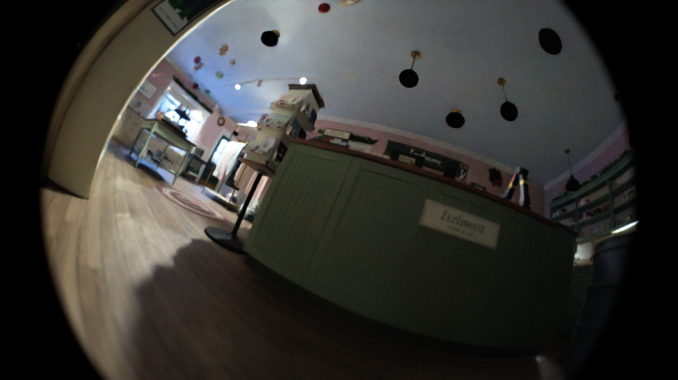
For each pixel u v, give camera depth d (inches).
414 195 35.60
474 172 107.54
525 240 25.85
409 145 123.91
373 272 32.93
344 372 15.86
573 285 24.38
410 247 32.54
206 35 76.32
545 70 28.02
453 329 25.17
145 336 6.09
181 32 17.26
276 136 55.37
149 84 94.94
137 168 59.02
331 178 41.00
